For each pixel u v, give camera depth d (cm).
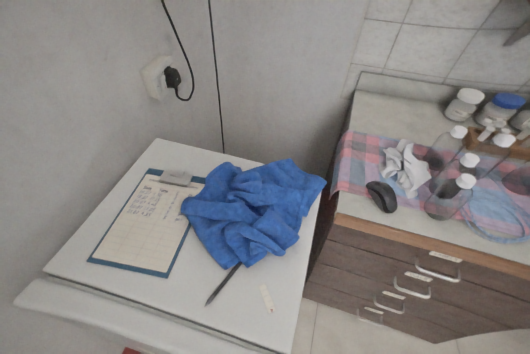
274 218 53.2
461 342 128.0
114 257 53.2
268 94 119.6
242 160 71.1
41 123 53.5
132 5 67.8
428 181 76.0
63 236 64.9
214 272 52.2
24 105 50.2
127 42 68.8
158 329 46.1
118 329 46.1
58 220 62.4
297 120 125.4
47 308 48.2
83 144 63.5
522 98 86.8
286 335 46.0
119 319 46.9
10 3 46.7
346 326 128.9
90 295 49.4
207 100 120.8
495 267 64.4
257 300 49.2
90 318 47.1
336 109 115.2
